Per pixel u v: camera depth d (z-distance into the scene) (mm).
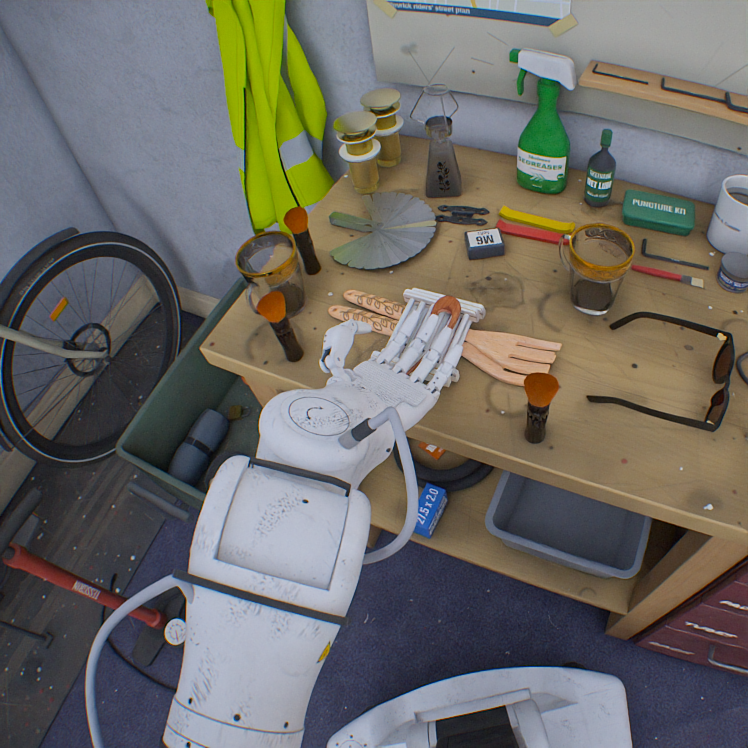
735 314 718
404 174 891
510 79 779
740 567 696
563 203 846
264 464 324
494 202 846
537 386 526
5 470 1394
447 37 753
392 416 333
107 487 1473
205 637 258
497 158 917
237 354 675
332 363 475
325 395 388
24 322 1372
